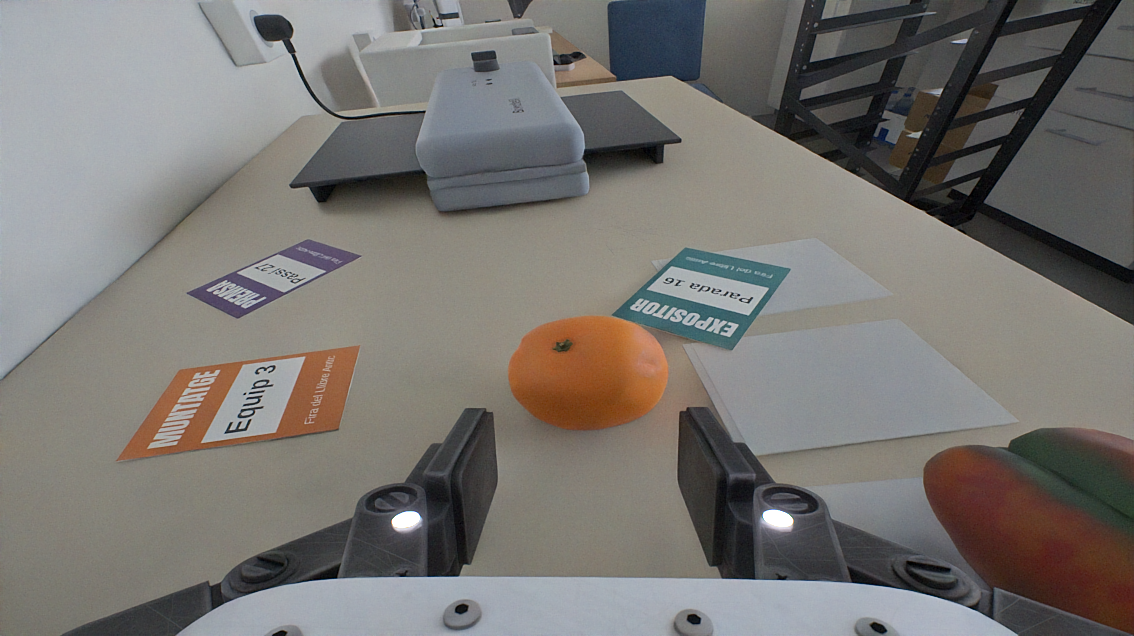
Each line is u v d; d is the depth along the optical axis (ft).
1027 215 5.501
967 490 0.444
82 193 1.198
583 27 8.823
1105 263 5.030
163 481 0.702
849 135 9.058
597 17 8.725
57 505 0.682
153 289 1.167
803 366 0.786
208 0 1.869
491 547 0.583
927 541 0.549
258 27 2.012
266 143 2.163
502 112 1.352
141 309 1.096
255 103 2.143
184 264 1.262
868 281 0.961
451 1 5.414
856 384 0.746
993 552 0.413
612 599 0.190
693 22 7.247
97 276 1.190
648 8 7.125
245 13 1.949
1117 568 0.348
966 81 3.833
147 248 1.364
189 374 0.892
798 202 1.270
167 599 0.247
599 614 0.181
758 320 0.890
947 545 0.543
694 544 0.567
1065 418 0.666
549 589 0.197
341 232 1.345
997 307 0.867
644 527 0.588
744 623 0.176
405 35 3.576
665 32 7.357
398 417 0.766
